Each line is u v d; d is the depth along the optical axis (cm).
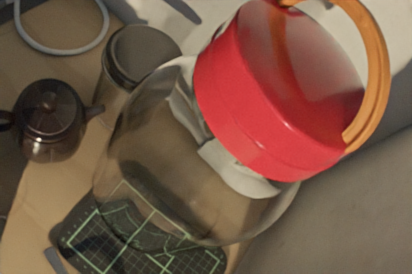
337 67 15.5
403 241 20.3
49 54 37.4
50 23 39.3
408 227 20.8
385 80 11.5
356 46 29.4
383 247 21.9
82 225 31.0
